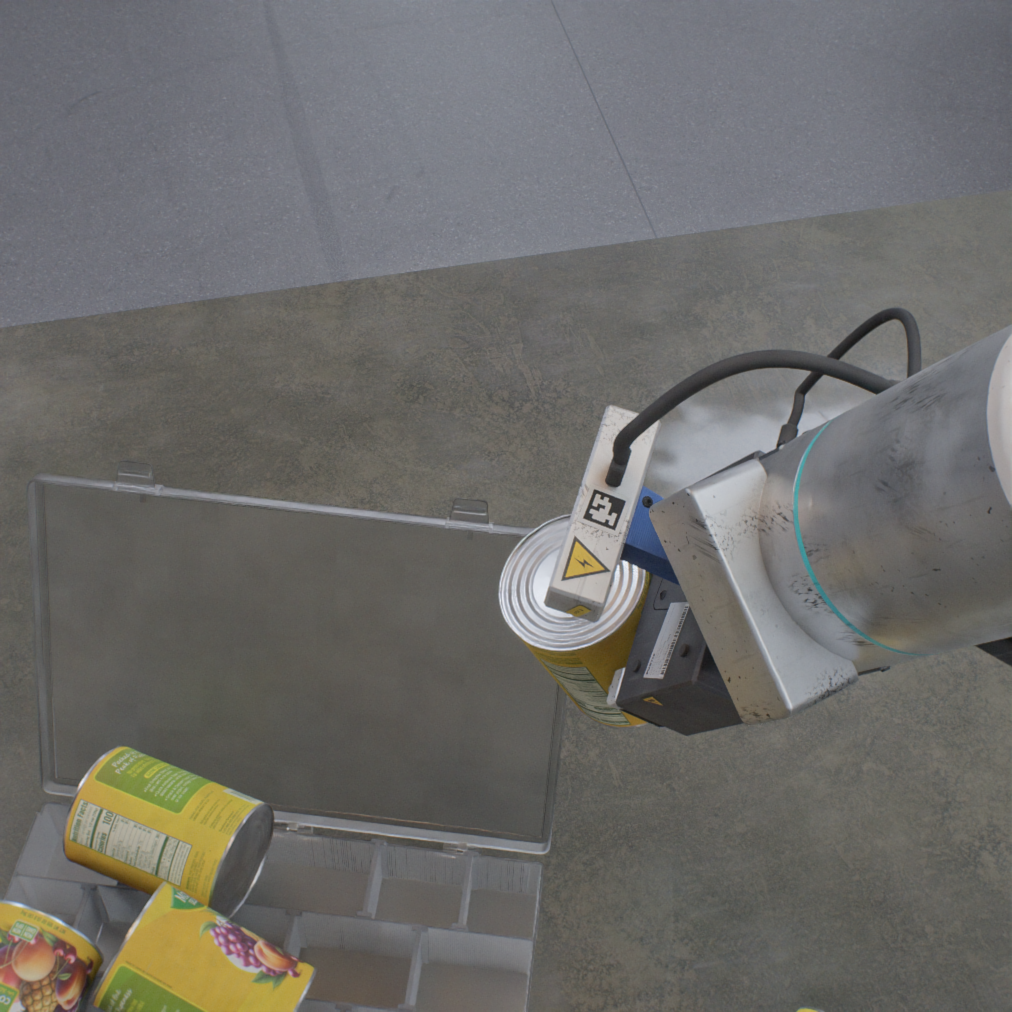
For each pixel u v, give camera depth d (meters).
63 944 0.829
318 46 3.023
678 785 1.039
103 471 1.212
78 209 2.658
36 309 2.484
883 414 0.507
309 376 1.291
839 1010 0.938
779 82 2.994
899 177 2.801
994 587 0.471
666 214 2.705
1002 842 1.019
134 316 1.333
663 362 1.317
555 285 1.380
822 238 1.438
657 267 1.402
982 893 0.993
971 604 0.485
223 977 0.811
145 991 0.805
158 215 2.655
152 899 0.825
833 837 1.017
